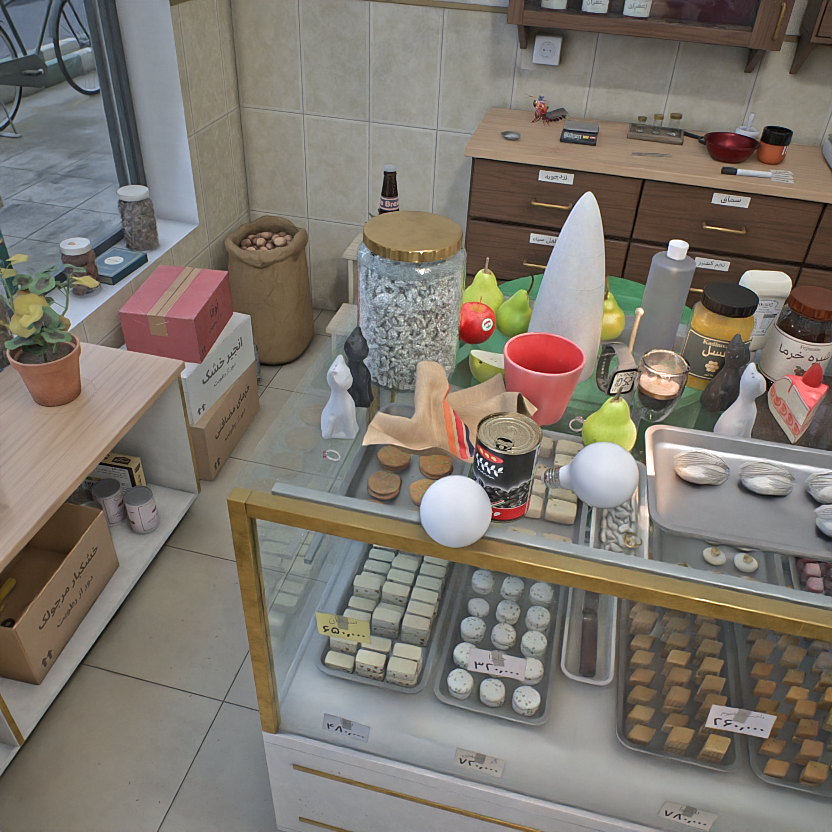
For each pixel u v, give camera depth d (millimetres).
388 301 993
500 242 2368
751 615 809
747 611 807
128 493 1996
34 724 1589
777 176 2123
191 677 1784
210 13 2454
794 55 2257
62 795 1550
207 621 1913
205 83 2506
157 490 2158
